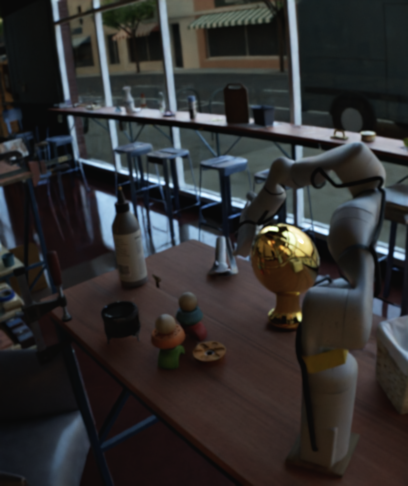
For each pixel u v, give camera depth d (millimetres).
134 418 2527
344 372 754
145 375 1138
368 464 831
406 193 2725
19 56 7819
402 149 2847
